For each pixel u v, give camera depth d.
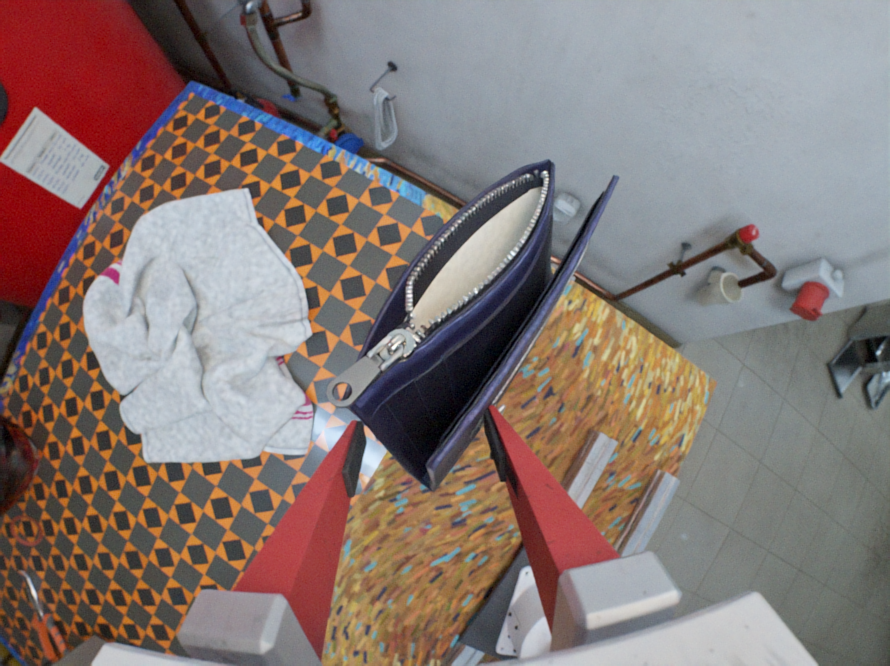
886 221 0.426
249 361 0.414
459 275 0.176
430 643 0.437
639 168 0.762
